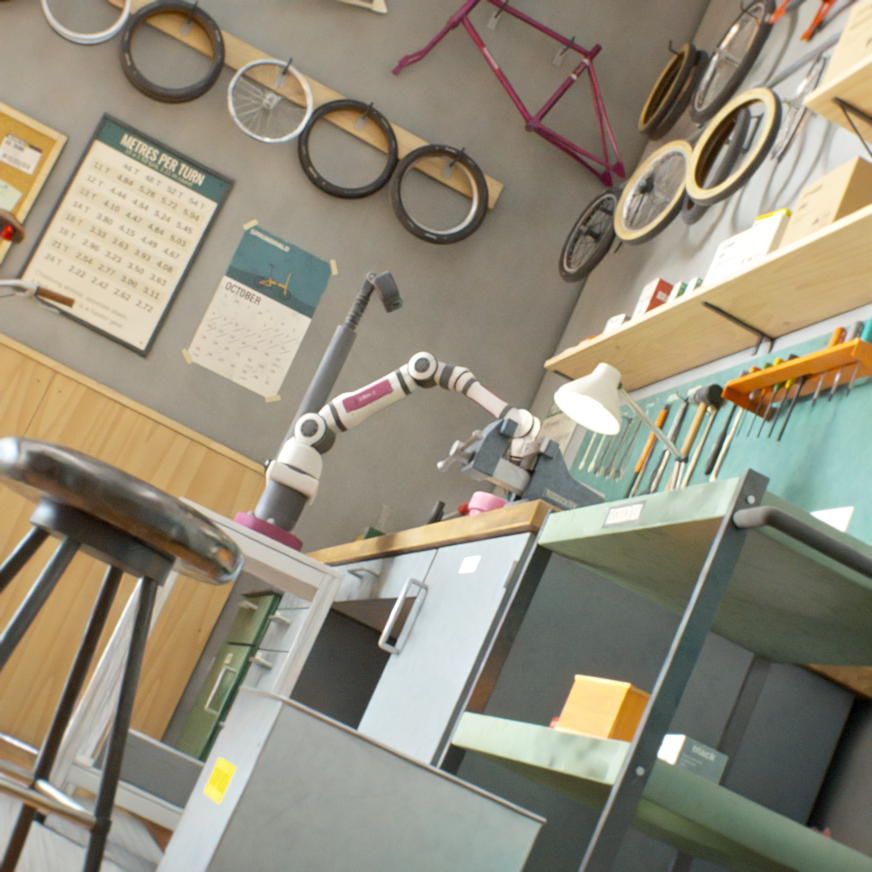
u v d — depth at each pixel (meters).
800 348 3.927
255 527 3.731
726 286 4.002
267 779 1.550
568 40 6.397
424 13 6.352
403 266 6.215
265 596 5.303
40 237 5.851
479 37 6.297
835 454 3.461
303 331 6.082
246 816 1.541
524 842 1.610
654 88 6.330
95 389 5.840
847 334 3.524
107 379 5.871
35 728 5.661
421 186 6.270
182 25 6.064
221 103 6.096
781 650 2.491
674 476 3.910
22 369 5.786
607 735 2.110
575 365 5.141
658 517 2.083
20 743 5.642
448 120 6.329
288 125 6.156
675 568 2.269
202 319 5.988
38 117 5.908
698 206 4.776
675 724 2.775
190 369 5.956
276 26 6.187
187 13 6.008
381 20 6.302
